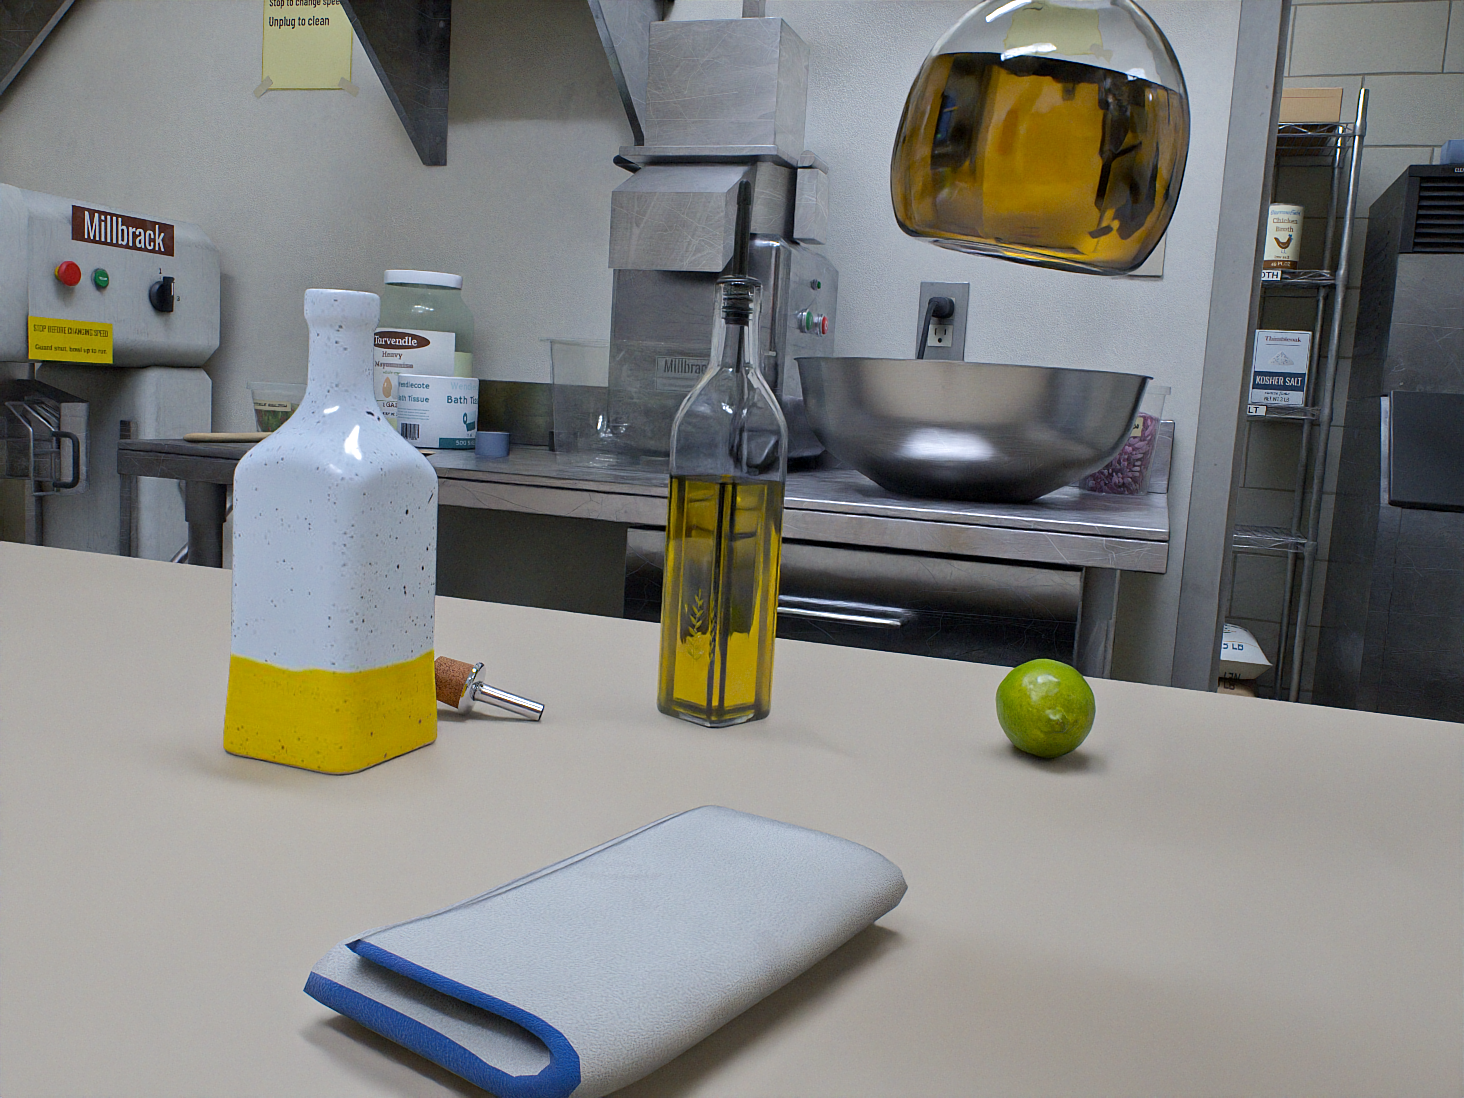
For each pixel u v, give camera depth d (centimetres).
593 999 34.9
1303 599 340.0
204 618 99.0
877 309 183.3
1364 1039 41.5
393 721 65.2
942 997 42.7
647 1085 36.2
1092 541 116.8
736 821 50.4
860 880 45.7
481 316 204.3
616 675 87.8
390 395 183.7
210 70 216.5
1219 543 170.2
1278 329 377.6
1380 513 296.1
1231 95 165.5
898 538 122.6
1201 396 169.2
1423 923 51.8
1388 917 52.2
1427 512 292.9
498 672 86.6
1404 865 58.6
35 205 178.3
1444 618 293.8
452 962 36.2
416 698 66.9
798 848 47.5
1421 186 304.9
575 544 202.7
